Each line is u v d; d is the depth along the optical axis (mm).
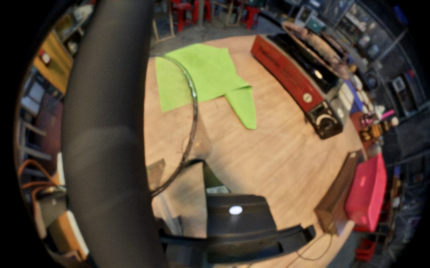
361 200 125
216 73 279
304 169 255
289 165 253
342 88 271
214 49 341
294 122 294
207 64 286
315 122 279
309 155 269
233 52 351
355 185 174
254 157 247
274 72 317
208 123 257
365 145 375
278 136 272
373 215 96
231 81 276
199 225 188
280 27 2271
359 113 451
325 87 237
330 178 258
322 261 157
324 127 239
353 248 669
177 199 199
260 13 2522
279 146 264
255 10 1456
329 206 189
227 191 70
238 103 263
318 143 287
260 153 252
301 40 331
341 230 147
